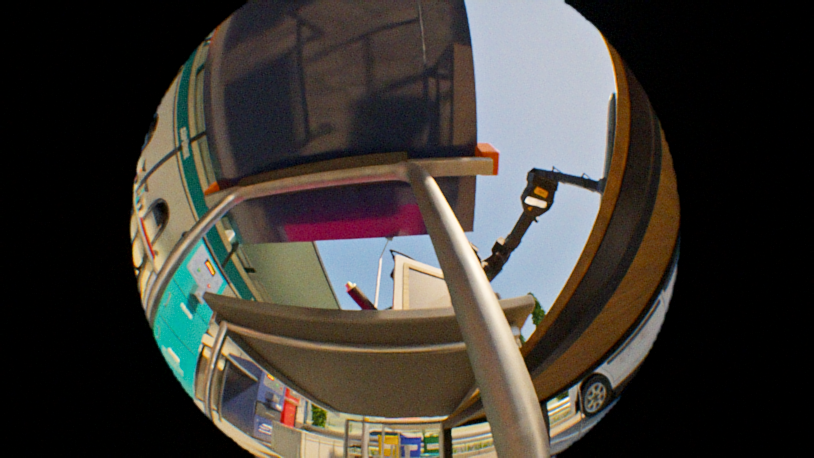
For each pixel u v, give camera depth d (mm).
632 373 497
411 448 2196
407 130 342
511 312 260
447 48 264
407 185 390
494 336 105
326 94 308
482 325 113
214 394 1076
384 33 252
